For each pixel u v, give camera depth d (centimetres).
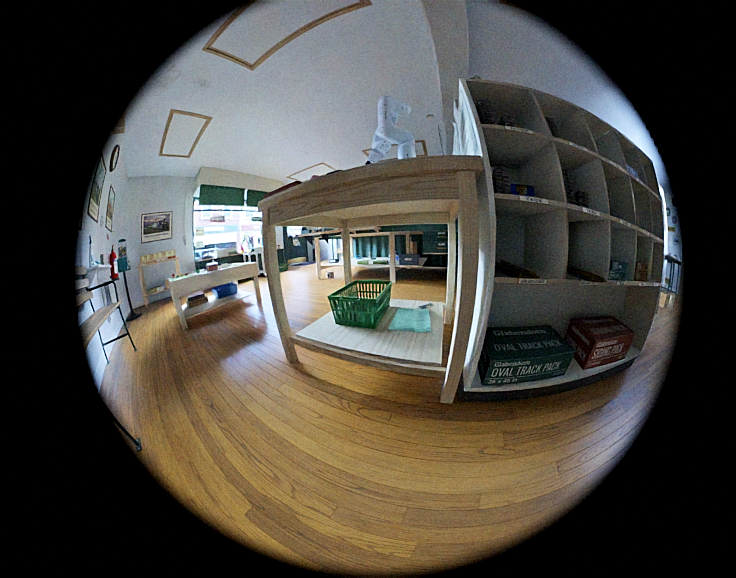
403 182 44.9
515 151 37.5
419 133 238.2
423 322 87.4
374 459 32.3
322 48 56.2
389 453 34.5
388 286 103.7
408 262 248.5
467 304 44.2
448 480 21.7
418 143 274.5
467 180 37.6
